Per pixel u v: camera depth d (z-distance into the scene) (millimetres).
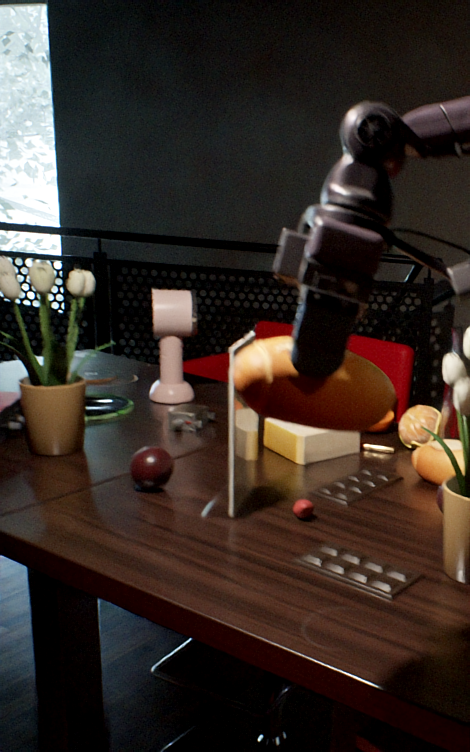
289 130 5237
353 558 855
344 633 724
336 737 1093
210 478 1056
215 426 1270
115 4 5705
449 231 4848
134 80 5774
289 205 5366
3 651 2351
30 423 1069
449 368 801
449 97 4663
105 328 3717
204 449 1168
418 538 932
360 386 591
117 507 944
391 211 608
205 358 1862
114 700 2181
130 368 1576
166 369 1366
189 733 2062
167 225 5926
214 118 5506
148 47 5647
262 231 5520
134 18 5650
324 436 1152
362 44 4854
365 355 1922
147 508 948
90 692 1432
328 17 4924
